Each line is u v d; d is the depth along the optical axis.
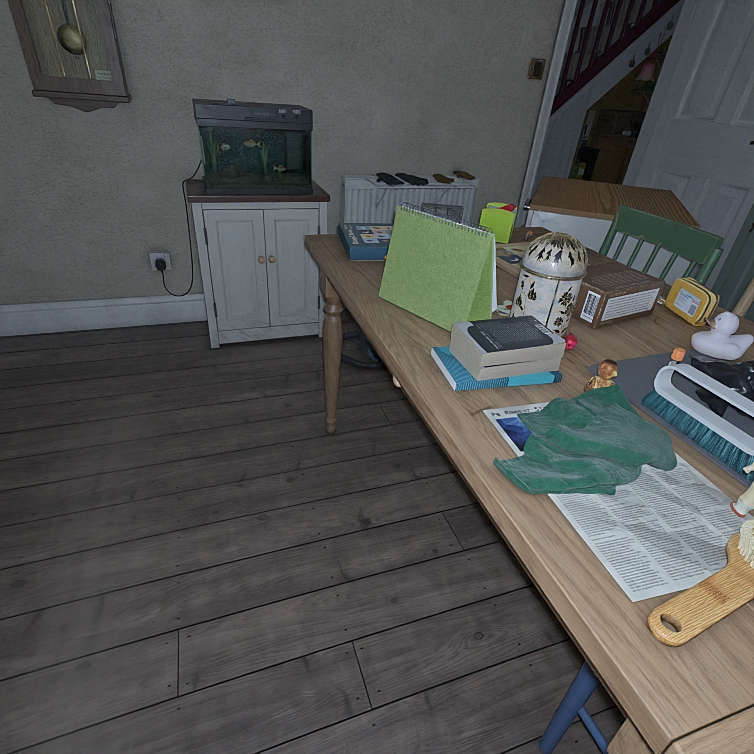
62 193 2.123
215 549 1.395
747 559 0.541
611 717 1.100
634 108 5.165
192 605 1.250
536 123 2.662
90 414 1.874
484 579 1.369
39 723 1.024
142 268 2.385
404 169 2.555
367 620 1.245
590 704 1.118
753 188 2.480
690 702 0.429
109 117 2.038
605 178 5.502
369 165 2.484
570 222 1.935
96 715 1.040
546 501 0.616
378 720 1.060
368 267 1.310
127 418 1.868
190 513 1.498
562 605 0.514
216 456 1.719
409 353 0.920
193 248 2.414
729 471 0.685
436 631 1.233
